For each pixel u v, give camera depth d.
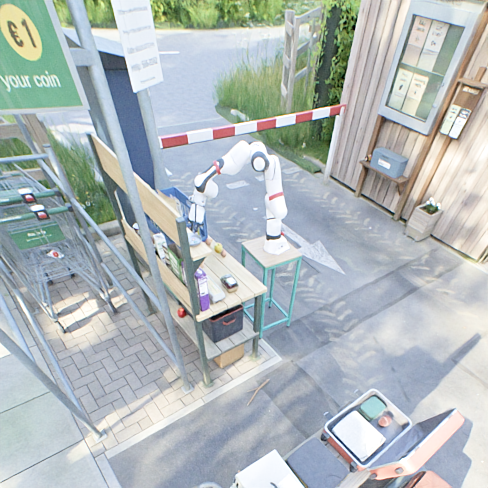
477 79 3.264
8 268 3.264
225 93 6.398
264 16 11.074
